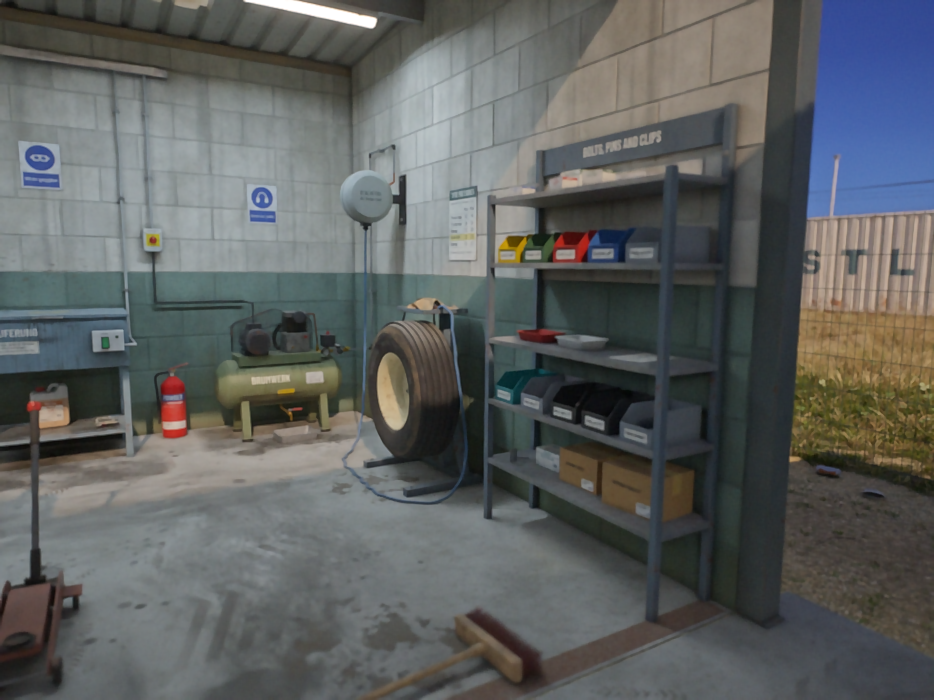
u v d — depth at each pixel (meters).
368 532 2.869
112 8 3.910
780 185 1.996
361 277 5.006
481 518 3.040
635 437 2.206
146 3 3.861
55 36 3.967
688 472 2.306
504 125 3.245
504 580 2.441
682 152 2.309
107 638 2.041
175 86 4.338
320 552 2.665
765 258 2.054
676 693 1.801
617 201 2.600
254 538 2.796
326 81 4.860
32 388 4.106
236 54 4.517
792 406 2.099
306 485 3.473
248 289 4.729
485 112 3.386
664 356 2.049
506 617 2.184
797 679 1.868
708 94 2.202
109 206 4.215
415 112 4.071
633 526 2.214
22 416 4.093
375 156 4.645
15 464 3.784
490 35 3.306
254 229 4.705
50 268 4.085
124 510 3.100
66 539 2.769
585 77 2.719
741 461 2.173
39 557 2.196
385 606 2.244
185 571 2.490
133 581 2.409
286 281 4.867
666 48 2.344
